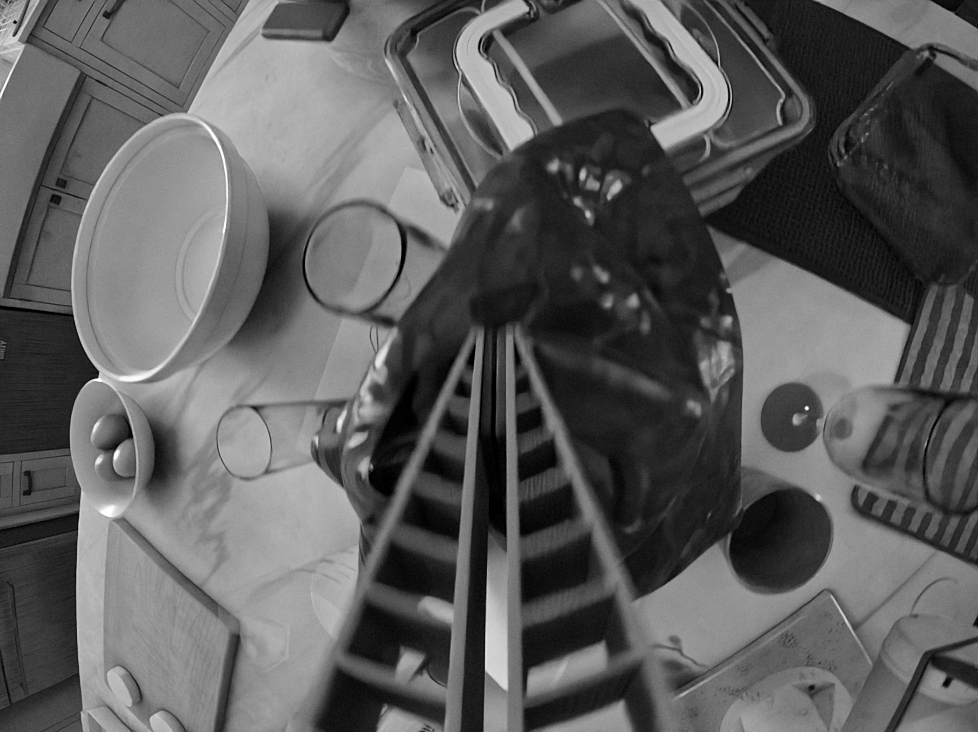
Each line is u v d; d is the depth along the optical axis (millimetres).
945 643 163
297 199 457
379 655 58
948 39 303
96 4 978
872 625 313
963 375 303
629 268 200
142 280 454
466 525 63
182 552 482
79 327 374
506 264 193
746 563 299
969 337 301
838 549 328
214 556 469
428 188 424
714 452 233
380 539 62
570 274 191
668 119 258
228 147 340
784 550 295
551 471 83
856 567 323
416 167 428
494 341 108
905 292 321
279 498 448
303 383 445
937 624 187
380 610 57
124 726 521
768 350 353
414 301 203
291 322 451
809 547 270
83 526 539
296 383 447
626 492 183
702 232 243
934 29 307
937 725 131
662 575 224
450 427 90
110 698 536
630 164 253
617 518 189
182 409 485
